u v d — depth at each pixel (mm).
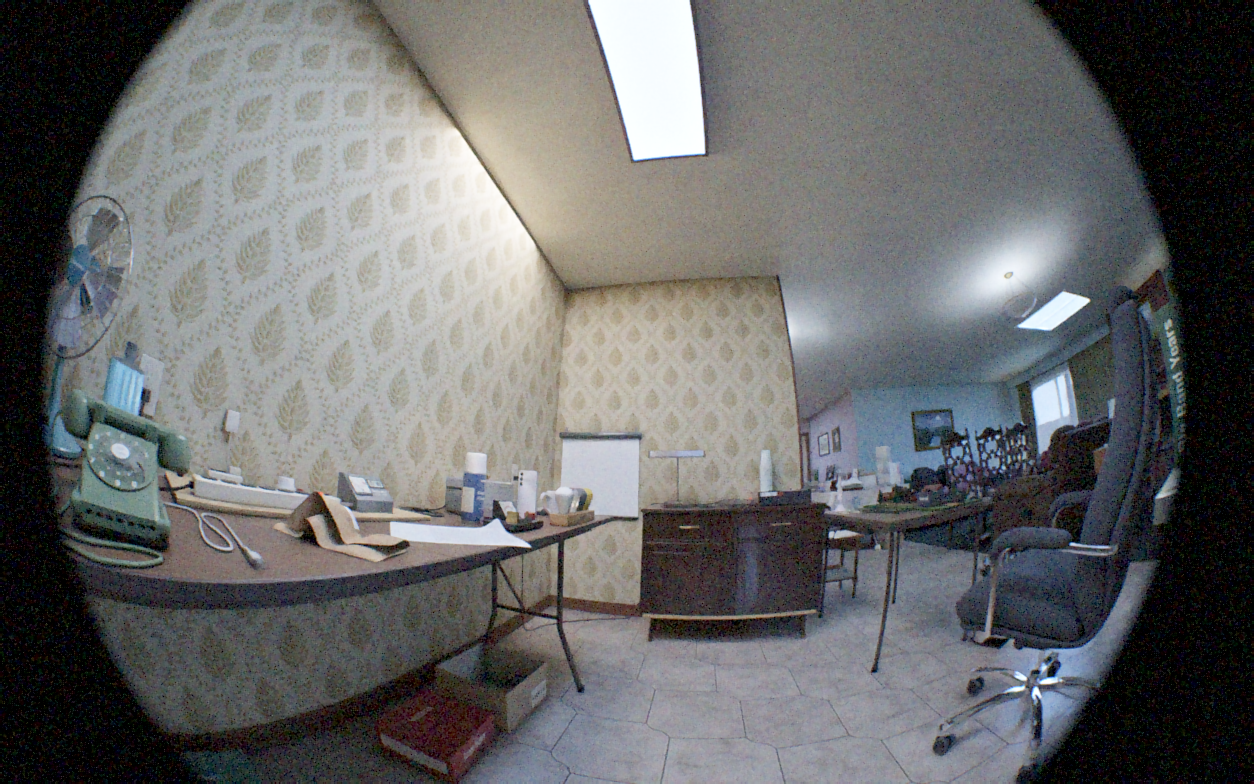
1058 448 1120
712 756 624
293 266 640
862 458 4816
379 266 968
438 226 1255
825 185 1523
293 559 251
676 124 1253
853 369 4292
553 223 2046
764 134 1297
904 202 1452
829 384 5009
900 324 2899
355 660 666
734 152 1439
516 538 715
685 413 2326
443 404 1323
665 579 1645
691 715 876
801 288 2572
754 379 2279
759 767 527
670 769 583
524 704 846
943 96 701
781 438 2128
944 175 1136
